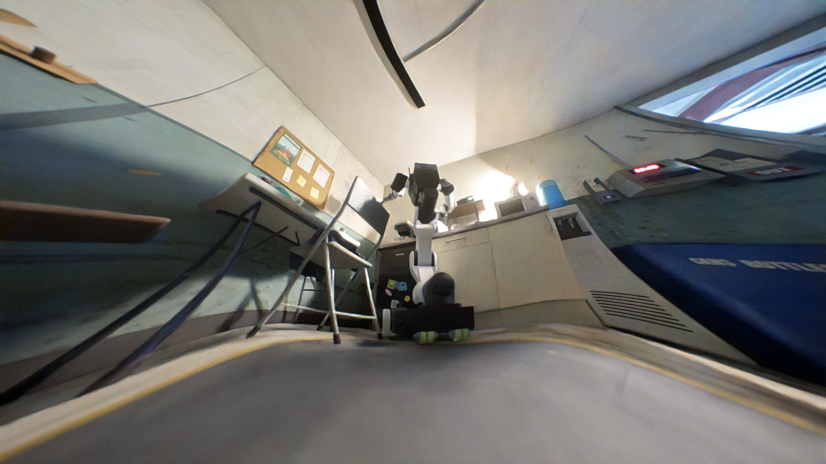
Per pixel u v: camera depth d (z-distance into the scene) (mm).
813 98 5064
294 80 1767
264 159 1427
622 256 1334
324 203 2056
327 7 1383
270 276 1283
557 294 1087
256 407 228
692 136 1692
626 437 213
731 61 1906
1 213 593
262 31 1523
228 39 1505
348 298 2028
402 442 152
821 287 1065
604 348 557
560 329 819
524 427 178
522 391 231
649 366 492
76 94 982
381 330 1708
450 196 1795
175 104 1138
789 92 3910
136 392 429
